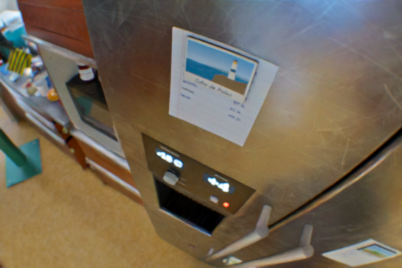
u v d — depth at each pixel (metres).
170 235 1.091
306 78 0.162
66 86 0.856
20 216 1.393
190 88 0.233
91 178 1.730
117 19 0.204
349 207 0.250
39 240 1.326
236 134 0.252
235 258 0.806
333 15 0.117
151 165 0.450
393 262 0.300
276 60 0.164
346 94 0.153
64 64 0.828
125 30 0.212
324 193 0.265
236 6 0.146
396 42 0.104
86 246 1.393
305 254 0.289
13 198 1.464
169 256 1.459
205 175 0.366
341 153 0.197
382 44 0.111
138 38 0.213
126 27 0.208
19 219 1.375
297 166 0.243
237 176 0.322
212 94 0.225
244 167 0.296
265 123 0.220
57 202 1.545
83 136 1.055
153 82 0.255
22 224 1.359
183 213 0.709
